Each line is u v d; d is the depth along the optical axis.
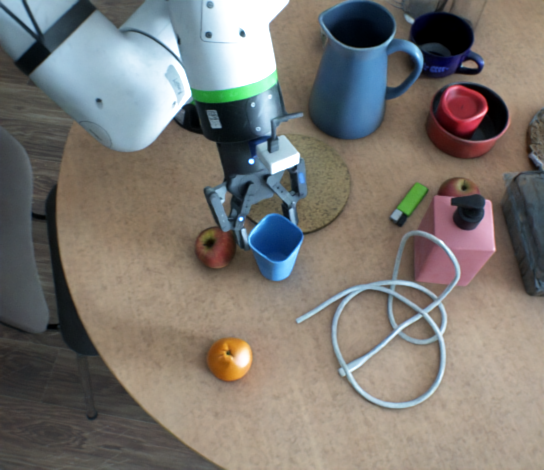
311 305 0.803
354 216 0.872
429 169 0.914
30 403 1.442
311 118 0.953
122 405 1.439
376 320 0.792
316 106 0.919
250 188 0.699
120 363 0.763
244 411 0.733
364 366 0.761
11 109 1.904
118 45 0.685
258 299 0.807
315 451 0.710
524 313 0.797
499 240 0.852
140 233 0.858
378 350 0.764
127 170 0.914
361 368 0.760
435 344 0.775
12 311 0.858
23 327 0.895
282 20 1.078
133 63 0.693
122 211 0.877
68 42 0.647
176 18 0.579
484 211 0.697
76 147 0.936
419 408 0.735
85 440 1.399
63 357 1.499
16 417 1.425
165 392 0.745
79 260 0.837
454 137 0.881
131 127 0.704
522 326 0.787
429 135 0.935
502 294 0.810
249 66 0.596
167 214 0.874
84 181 0.903
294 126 0.956
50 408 1.436
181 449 1.389
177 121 0.952
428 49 1.027
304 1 1.104
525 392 0.744
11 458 1.379
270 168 0.596
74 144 0.939
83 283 0.819
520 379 0.752
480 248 0.707
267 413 0.732
